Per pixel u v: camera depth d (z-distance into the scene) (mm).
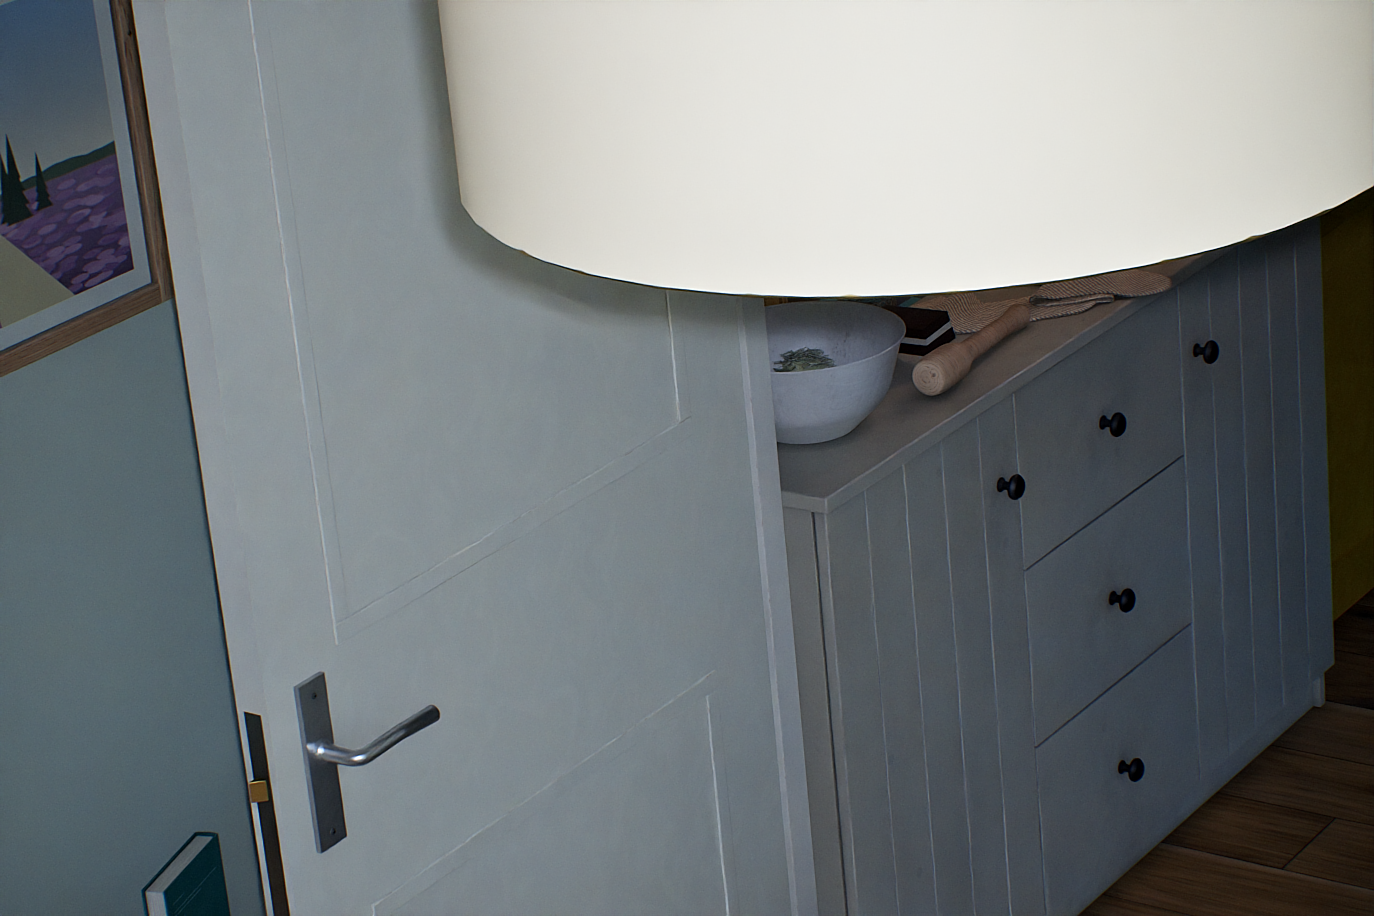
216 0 3280
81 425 4189
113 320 4174
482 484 3695
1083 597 5079
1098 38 1360
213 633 4423
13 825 4187
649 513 3942
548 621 3819
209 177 3304
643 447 3909
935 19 1350
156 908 4142
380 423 3550
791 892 4357
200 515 4375
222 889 4266
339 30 3422
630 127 1409
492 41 1459
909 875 4790
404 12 3495
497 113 1472
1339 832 5425
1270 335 5448
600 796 3939
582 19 1406
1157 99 1375
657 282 1427
